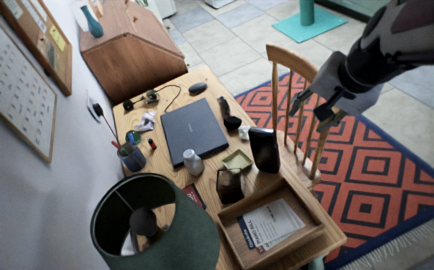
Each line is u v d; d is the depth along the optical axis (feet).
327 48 8.703
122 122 4.510
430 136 5.670
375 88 1.491
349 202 5.144
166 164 3.619
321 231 2.479
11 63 2.153
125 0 6.225
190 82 4.805
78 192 2.298
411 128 5.914
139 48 4.811
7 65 2.079
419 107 6.237
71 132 2.743
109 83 4.982
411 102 6.391
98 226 1.586
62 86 2.955
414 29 0.861
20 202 1.560
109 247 1.709
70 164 2.395
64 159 2.329
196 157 3.255
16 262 1.339
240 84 8.547
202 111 4.052
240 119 3.712
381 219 4.795
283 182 2.906
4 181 1.514
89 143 3.102
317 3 10.945
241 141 3.560
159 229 1.633
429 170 5.171
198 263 1.529
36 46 2.672
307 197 2.804
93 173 2.807
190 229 1.483
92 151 3.076
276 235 2.590
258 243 2.582
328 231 2.523
